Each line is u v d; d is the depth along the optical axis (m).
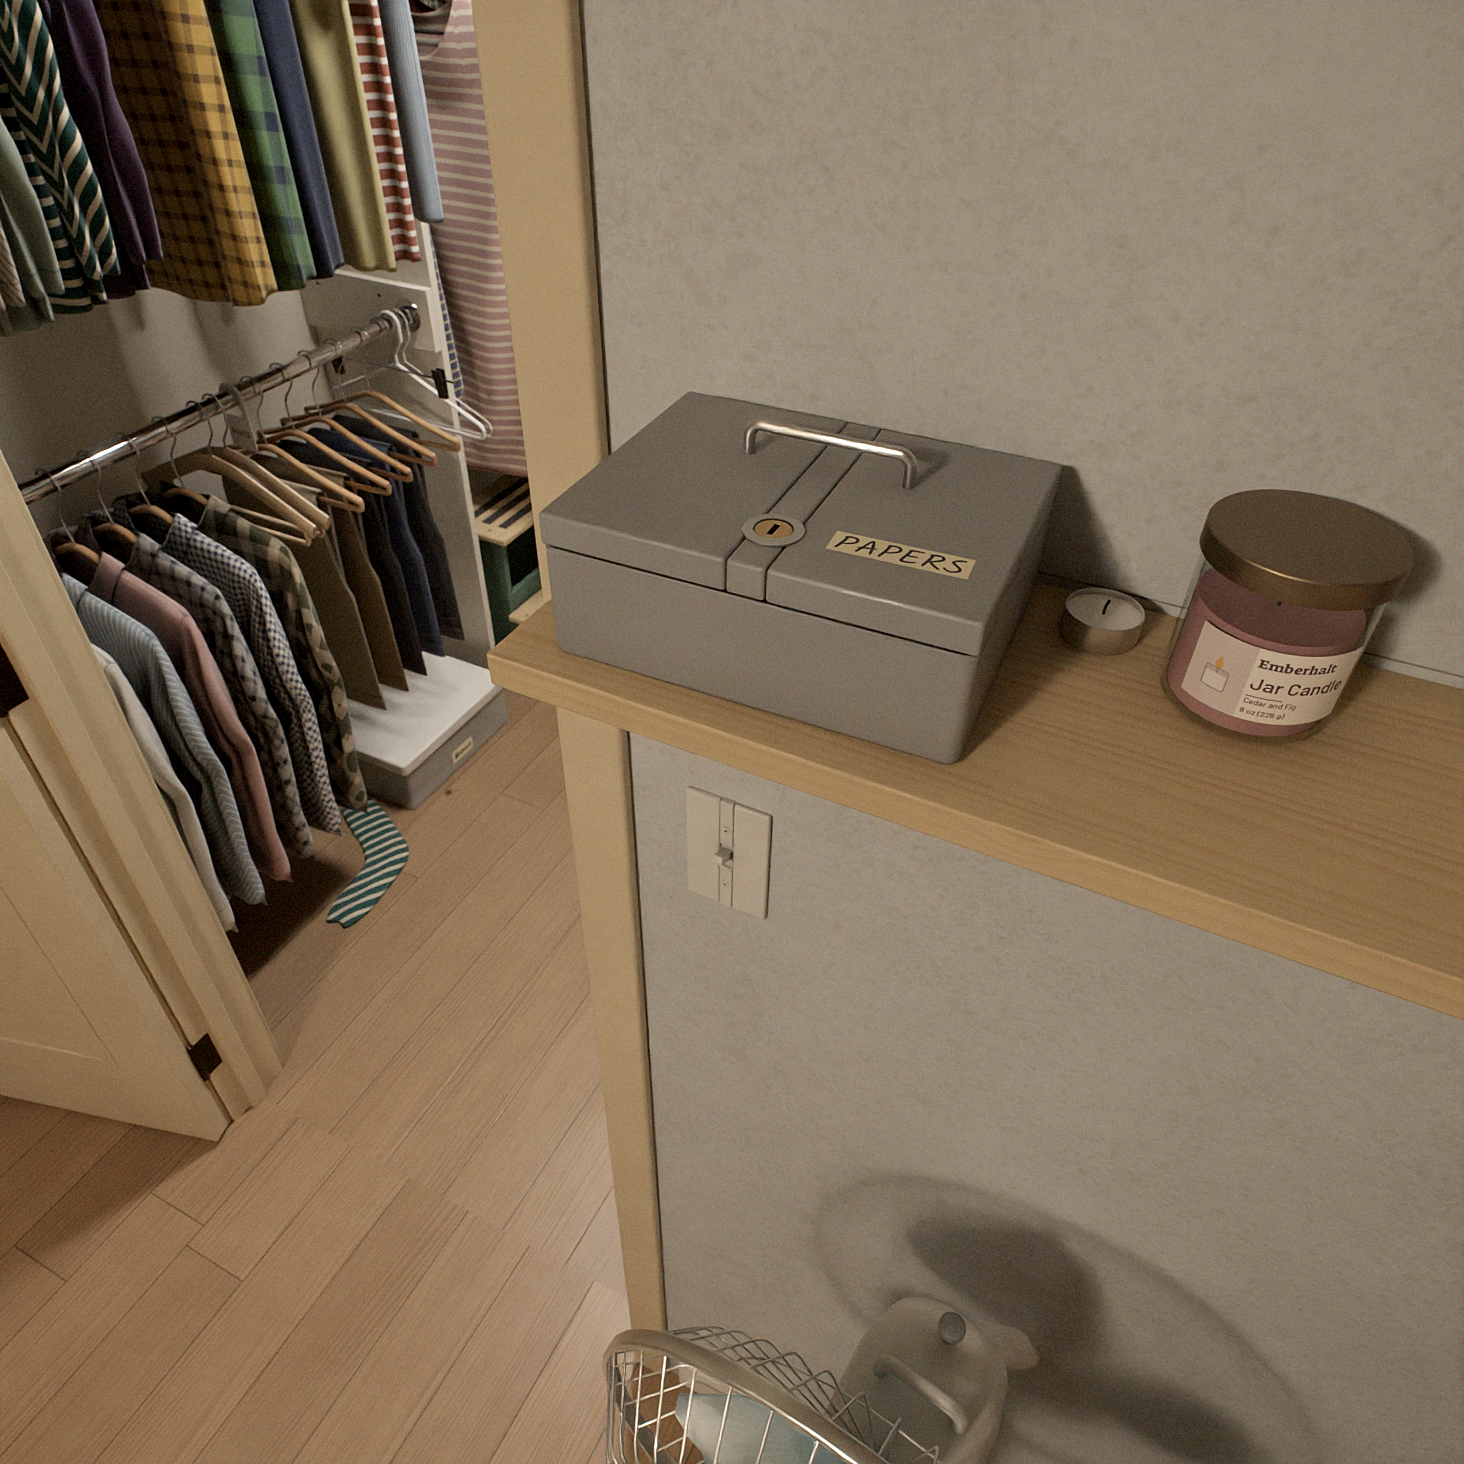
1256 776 0.449
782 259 0.527
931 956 0.784
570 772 0.831
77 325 1.915
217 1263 1.739
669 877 0.875
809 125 0.484
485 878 2.386
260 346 2.281
